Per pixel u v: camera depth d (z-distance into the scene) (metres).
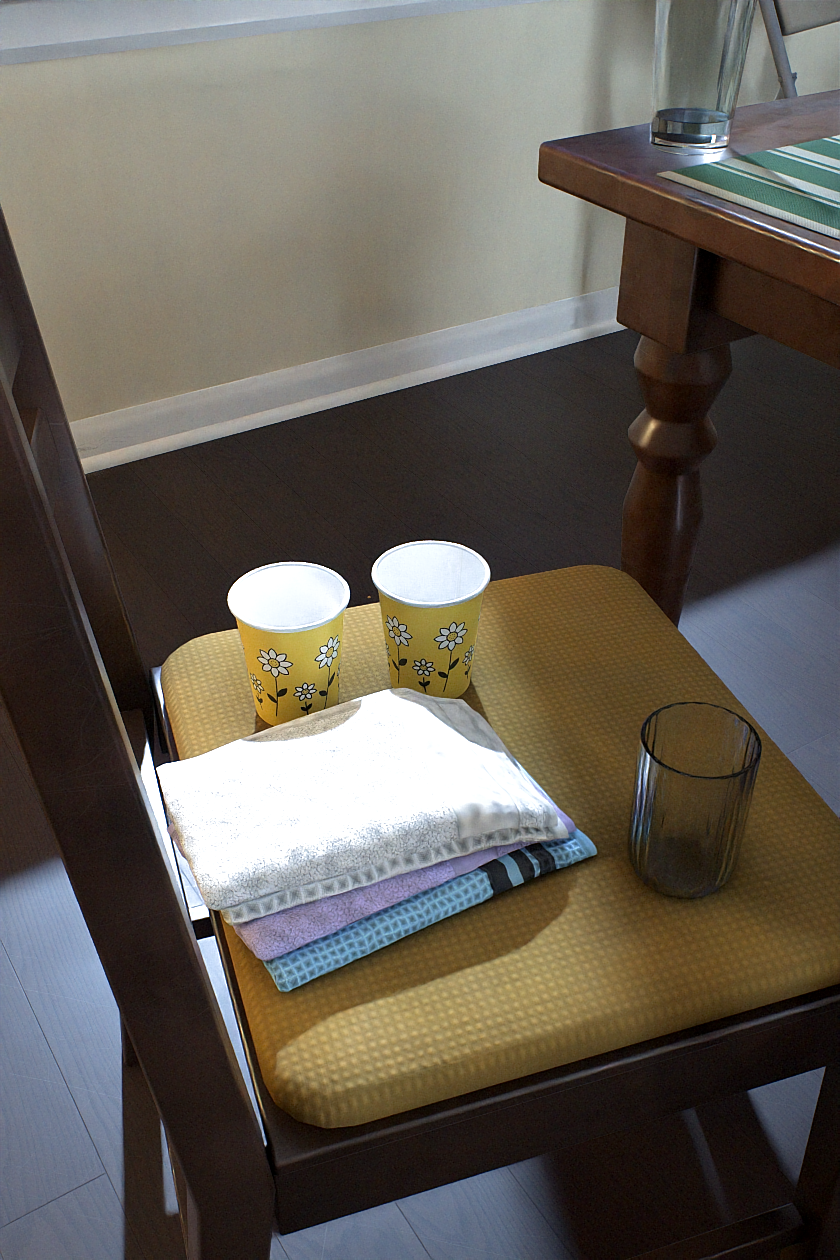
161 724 0.915
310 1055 0.641
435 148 2.188
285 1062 0.639
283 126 2.017
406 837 0.699
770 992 0.687
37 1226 1.049
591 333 2.574
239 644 0.925
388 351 2.344
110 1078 1.164
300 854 0.682
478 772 0.741
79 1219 1.053
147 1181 1.081
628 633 0.935
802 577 1.850
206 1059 0.548
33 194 1.861
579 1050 0.659
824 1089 0.811
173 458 2.155
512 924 0.707
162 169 1.946
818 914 0.714
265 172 2.041
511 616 0.953
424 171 2.200
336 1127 0.633
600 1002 0.668
